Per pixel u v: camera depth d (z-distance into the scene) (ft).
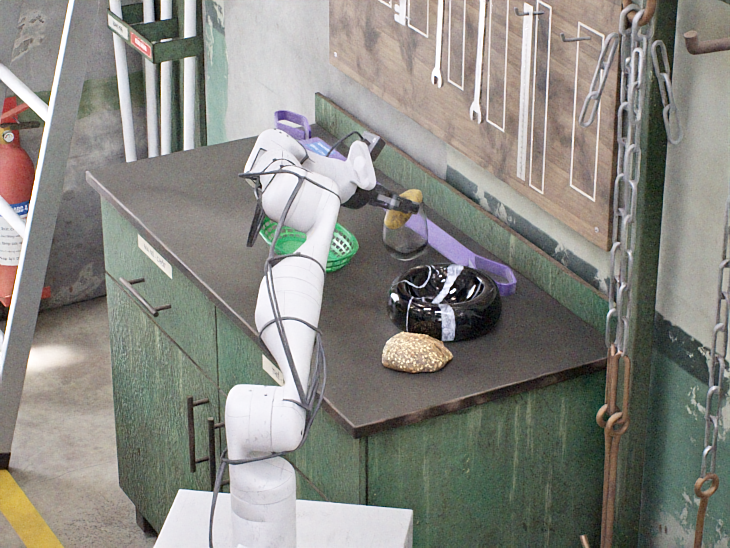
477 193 12.910
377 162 13.835
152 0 16.808
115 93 17.518
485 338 11.782
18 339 15.376
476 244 12.851
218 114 16.296
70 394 16.796
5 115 16.825
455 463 11.462
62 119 14.801
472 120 12.573
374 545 10.268
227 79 15.984
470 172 12.929
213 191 13.549
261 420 9.390
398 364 11.409
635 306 11.177
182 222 13.135
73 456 15.961
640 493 11.781
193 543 10.285
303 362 9.634
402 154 13.508
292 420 9.393
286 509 9.649
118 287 13.992
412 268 12.076
